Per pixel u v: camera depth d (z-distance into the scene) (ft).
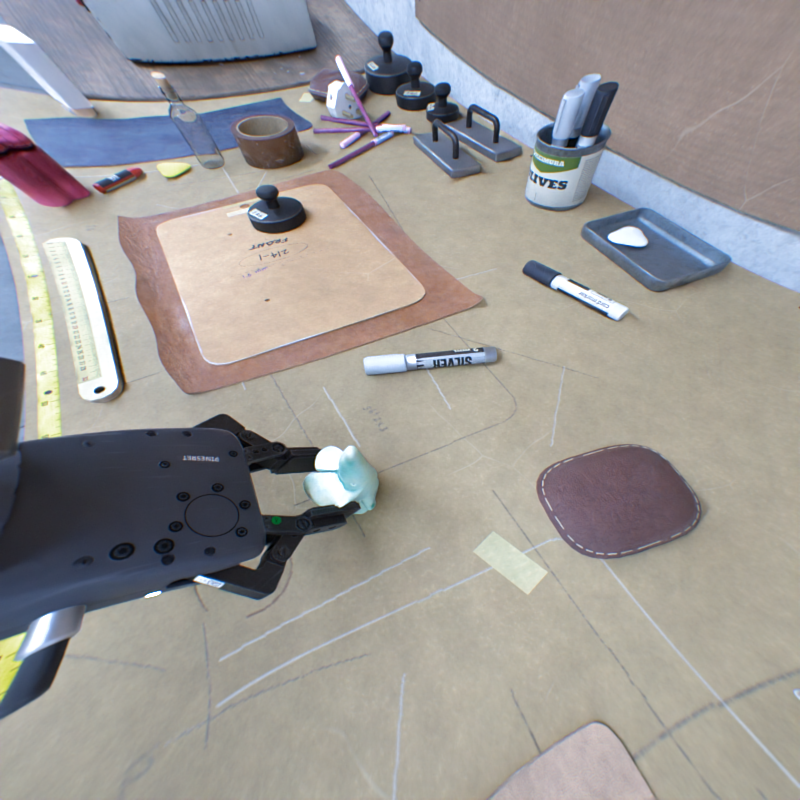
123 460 0.657
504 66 2.249
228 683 0.872
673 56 1.605
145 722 0.862
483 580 0.958
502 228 1.786
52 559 0.537
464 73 2.574
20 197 2.039
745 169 1.500
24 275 1.721
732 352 1.321
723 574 0.944
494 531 1.023
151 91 2.723
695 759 0.805
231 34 2.907
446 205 1.916
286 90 2.797
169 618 0.945
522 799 0.773
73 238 1.878
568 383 1.280
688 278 1.475
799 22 1.396
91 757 0.855
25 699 0.524
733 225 1.600
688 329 1.389
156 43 2.839
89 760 0.854
